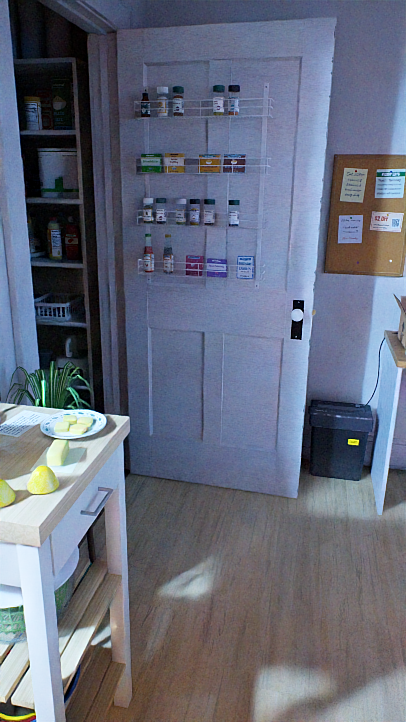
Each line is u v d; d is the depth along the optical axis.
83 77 2.377
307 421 2.891
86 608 1.277
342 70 2.350
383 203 2.465
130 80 2.155
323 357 2.763
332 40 1.937
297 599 1.939
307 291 2.233
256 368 2.406
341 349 2.730
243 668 1.661
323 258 2.612
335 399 2.819
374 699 1.567
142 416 2.618
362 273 2.576
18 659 1.135
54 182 2.539
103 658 1.490
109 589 1.332
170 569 2.080
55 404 1.554
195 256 2.265
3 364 1.538
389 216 2.476
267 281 2.275
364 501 2.543
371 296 2.618
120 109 2.199
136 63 2.129
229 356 2.421
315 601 1.931
